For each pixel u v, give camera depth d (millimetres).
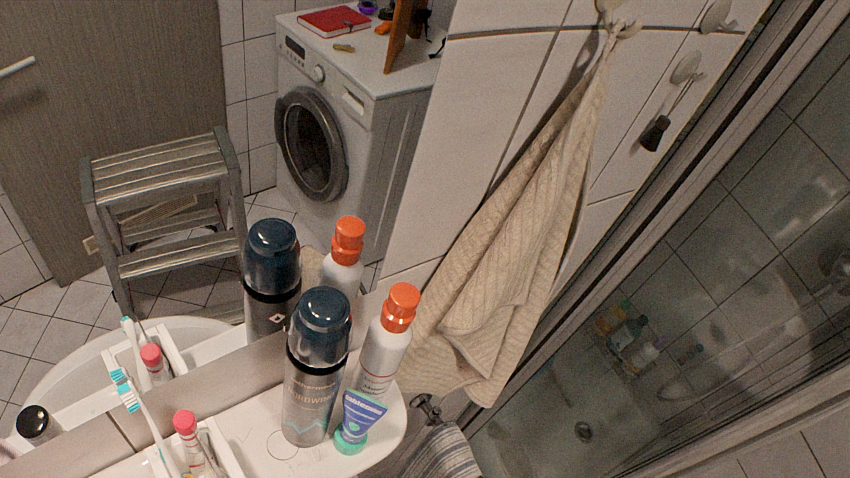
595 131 341
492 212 401
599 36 258
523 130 339
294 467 556
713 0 237
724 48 299
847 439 823
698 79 308
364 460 553
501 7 218
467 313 472
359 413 478
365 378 493
